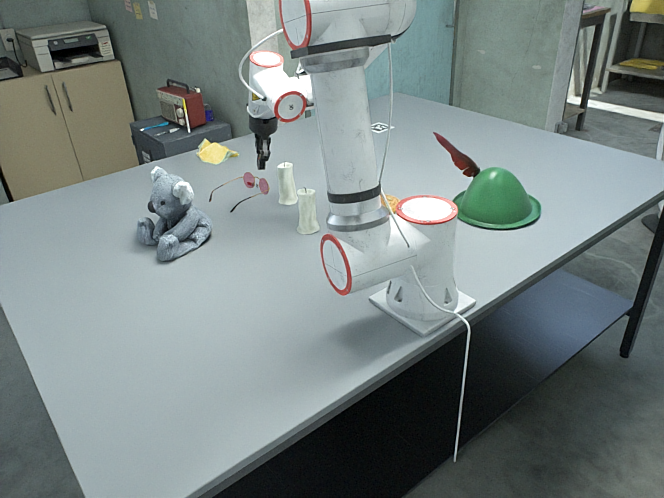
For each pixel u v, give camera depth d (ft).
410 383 5.418
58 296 3.998
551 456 5.480
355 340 3.424
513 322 6.145
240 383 3.150
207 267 4.242
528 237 4.401
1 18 10.141
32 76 9.717
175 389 3.134
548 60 8.269
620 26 16.026
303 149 6.347
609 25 15.594
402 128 6.813
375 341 3.407
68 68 10.147
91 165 10.912
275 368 3.243
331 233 3.140
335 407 3.028
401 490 4.412
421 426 4.955
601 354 6.693
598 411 5.940
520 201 4.569
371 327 3.526
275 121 4.484
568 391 6.206
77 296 3.987
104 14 10.461
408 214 3.287
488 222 4.593
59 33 9.772
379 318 3.601
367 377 3.143
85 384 3.203
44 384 3.219
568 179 5.304
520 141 6.237
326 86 2.821
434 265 3.338
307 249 4.404
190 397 3.075
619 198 4.910
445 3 8.654
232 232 4.708
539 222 4.603
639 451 5.482
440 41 8.914
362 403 5.224
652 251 5.860
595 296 6.483
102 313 3.794
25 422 6.194
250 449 2.750
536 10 8.133
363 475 4.547
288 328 3.557
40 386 3.207
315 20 2.623
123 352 3.431
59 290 4.065
